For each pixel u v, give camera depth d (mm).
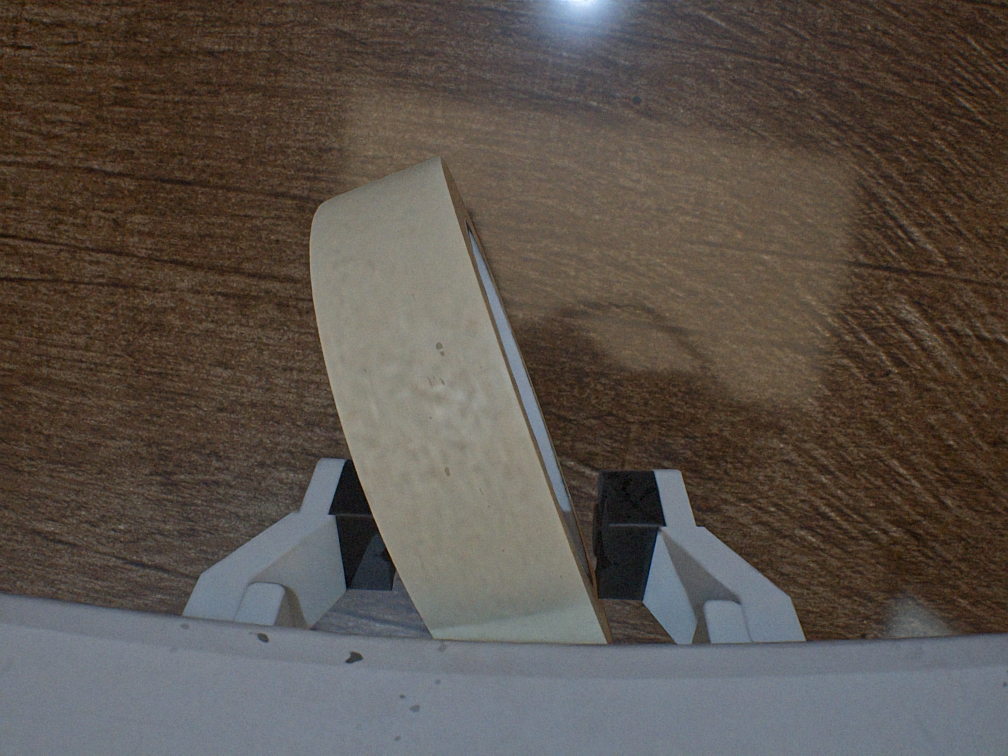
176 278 211
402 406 103
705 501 212
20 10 201
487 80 198
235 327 212
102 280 212
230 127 203
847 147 195
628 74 196
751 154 197
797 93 194
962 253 197
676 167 199
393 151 202
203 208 207
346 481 123
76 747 68
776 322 204
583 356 208
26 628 81
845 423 207
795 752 68
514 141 200
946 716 70
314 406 214
